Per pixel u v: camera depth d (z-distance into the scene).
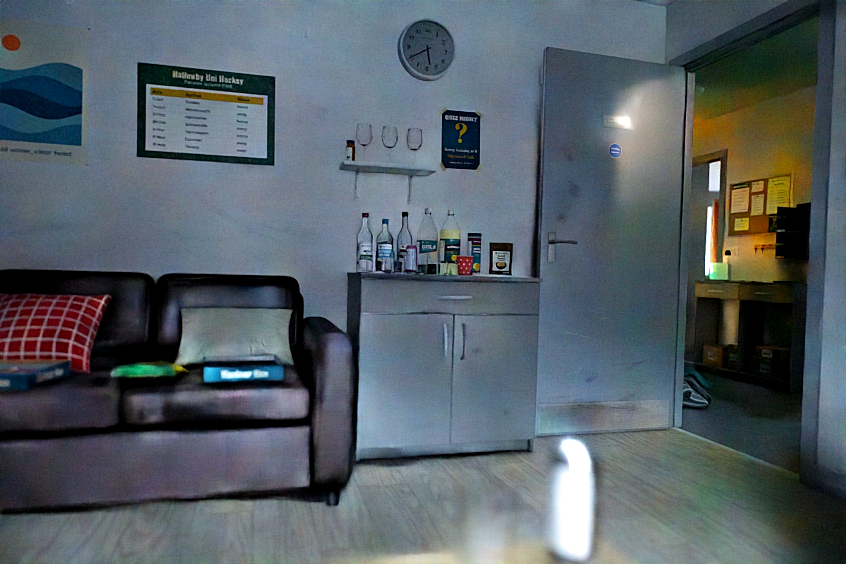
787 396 4.196
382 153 2.852
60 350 1.961
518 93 3.041
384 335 2.464
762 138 4.948
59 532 1.756
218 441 1.867
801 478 2.384
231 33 2.645
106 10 2.504
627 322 3.061
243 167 2.676
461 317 2.557
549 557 0.781
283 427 1.932
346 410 1.962
